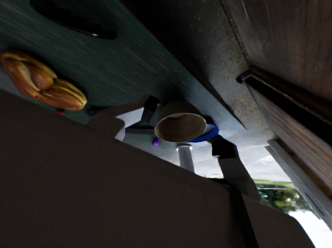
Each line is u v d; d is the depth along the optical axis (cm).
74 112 32.9
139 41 17.0
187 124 33.1
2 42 16.9
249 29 43.1
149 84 24.2
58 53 18.4
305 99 40.8
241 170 7.0
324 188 121.1
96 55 18.7
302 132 49.3
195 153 241.8
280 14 27.7
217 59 62.6
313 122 39.1
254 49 50.6
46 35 16.2
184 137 32.2
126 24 15.2
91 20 14.8
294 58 34.0
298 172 139.6
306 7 22.4
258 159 305.4
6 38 16.5
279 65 43.0
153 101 6.2
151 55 18.8
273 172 622.2
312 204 133.0
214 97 28.0
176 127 34.7
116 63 20.0
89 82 23.5
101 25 15.3
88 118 35.8
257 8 32.6
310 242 5.2
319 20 21.7
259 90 60.0
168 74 22.1
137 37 16.6
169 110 21.4
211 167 427.3
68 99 22.9
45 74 19.2
